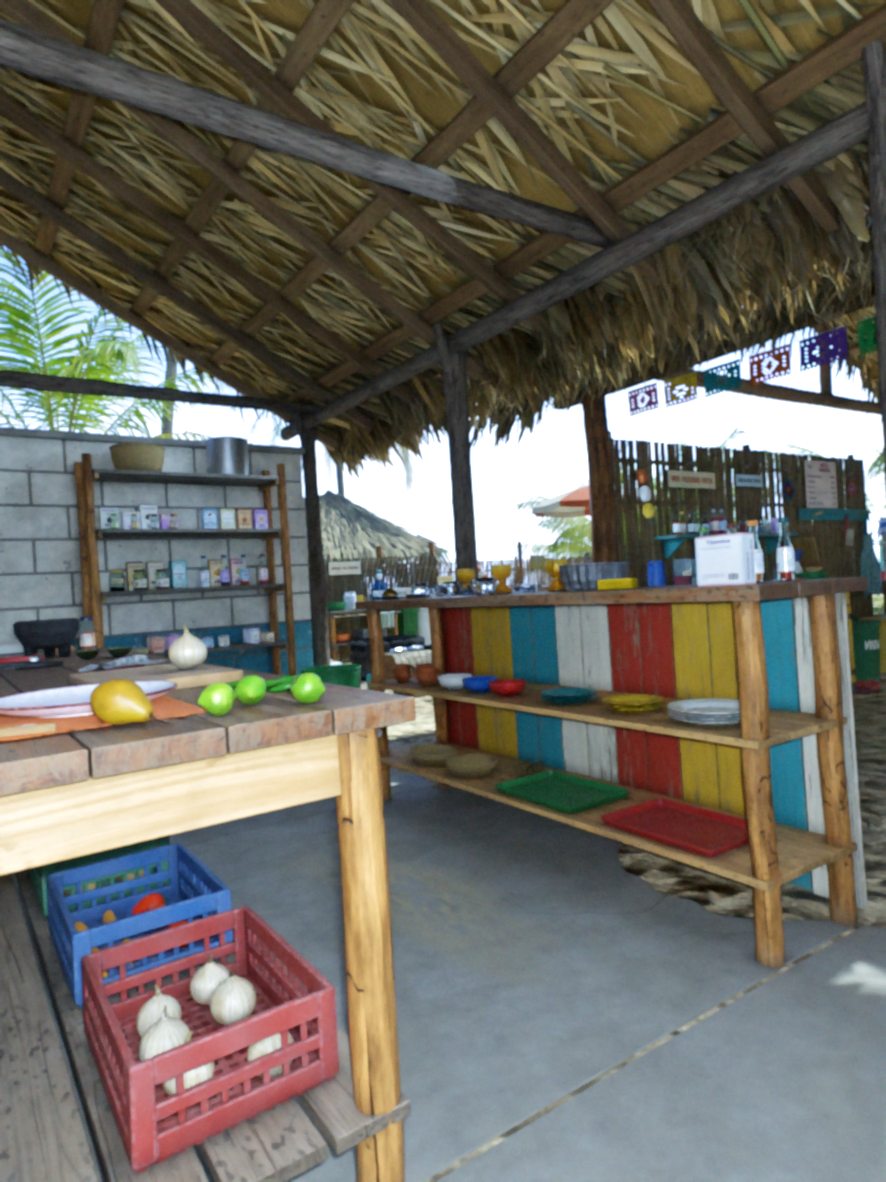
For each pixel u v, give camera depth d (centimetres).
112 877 190.2
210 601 515.8
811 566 629.3
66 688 126.3
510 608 336.9
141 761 87.6
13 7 308.6
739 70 248.8
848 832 211.4
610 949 204.0
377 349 463.1
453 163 320.6
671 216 280.9
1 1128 110.6
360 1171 108.6
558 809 257.5
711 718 210.2
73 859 185.4
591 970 193.7
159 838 196.8
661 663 267.7
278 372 556.3
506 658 341.0
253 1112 107.8
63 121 384.8
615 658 285.8
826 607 211.4
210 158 352.1
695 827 232.4
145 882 184.0
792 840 218.0
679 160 275.2
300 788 104.8
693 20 227.7
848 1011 171.2
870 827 288.3
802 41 234.3
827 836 214.1
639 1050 161.1
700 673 254.2
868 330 363.9
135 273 462.5
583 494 878.6
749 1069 153.2
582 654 300.6
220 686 101.6
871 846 270.0
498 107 271.4
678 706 223.3
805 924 212.8
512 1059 160.0
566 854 275.6
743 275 297.9
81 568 465.5
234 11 290.5
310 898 249.9
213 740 92.4
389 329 453.7
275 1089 109.7
